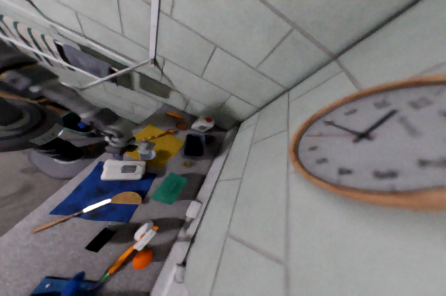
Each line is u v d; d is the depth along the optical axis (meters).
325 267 0.203
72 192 0.608
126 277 0.550
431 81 0.209
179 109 1.128
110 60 0.847
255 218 0.367
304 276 0.216
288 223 0.290
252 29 0.532
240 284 0.289
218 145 1.115
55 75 0.303
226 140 1.075
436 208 0.150
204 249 0.459
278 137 0.522
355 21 0.446
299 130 0.381
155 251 0.627
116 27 0.657
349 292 0.172
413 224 0.166
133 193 0.681
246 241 0.347
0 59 0.243
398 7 0.400
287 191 0.342
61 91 0.310
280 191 0.356
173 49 0.683
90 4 0.596
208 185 0.780
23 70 0.262
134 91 1.063
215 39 0.596
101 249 0.560
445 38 0.267
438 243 0.146
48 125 0.630
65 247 0.524
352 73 0.415
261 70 0.667
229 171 0.686
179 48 0.671
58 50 0.620
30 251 0.487
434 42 0.279
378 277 0.162
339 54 0.536
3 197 1.029
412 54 0.300
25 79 0.266
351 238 0.200
